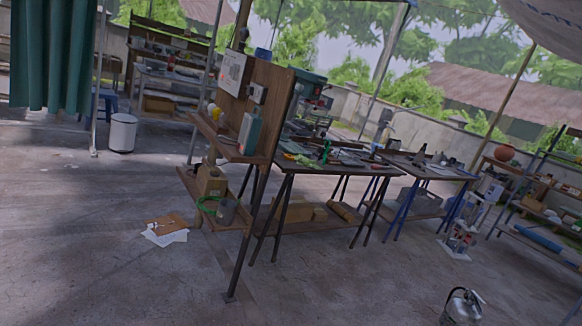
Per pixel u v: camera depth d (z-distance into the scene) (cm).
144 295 168.6
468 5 1837.5
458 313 173.9
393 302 224.4
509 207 587.0
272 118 150.4
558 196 551.4
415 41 1823.7
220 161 382.4
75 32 265.8
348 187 430.0
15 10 247.9
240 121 177.7
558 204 550.9
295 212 237.7
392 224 299.9
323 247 266.4
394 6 1760.8
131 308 158.9
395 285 244.8
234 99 185.4
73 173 261.3
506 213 543.0
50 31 265.7
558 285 331.3
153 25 552.5
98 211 224.0
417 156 303.8
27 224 192.2
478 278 294.6
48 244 182.3
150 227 222.2
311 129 206.3
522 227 384.4
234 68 167.6
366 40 2041.6
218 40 910.5
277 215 238.9
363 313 204.8
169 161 339.1
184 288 181.0
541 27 257.6
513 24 2095.0
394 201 349.5
